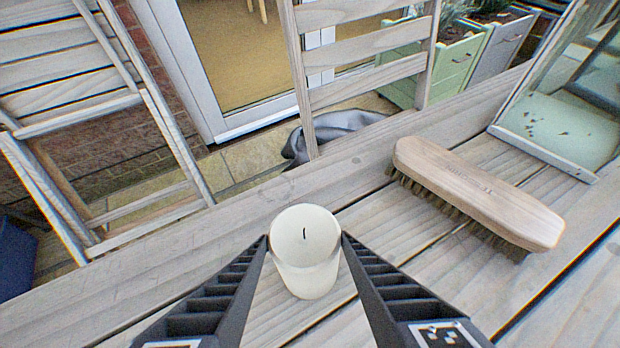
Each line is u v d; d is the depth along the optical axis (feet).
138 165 4.106
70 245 2.579
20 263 3.215
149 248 0.959
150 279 0.885
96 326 0.798
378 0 1.934
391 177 1.118
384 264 0.445
